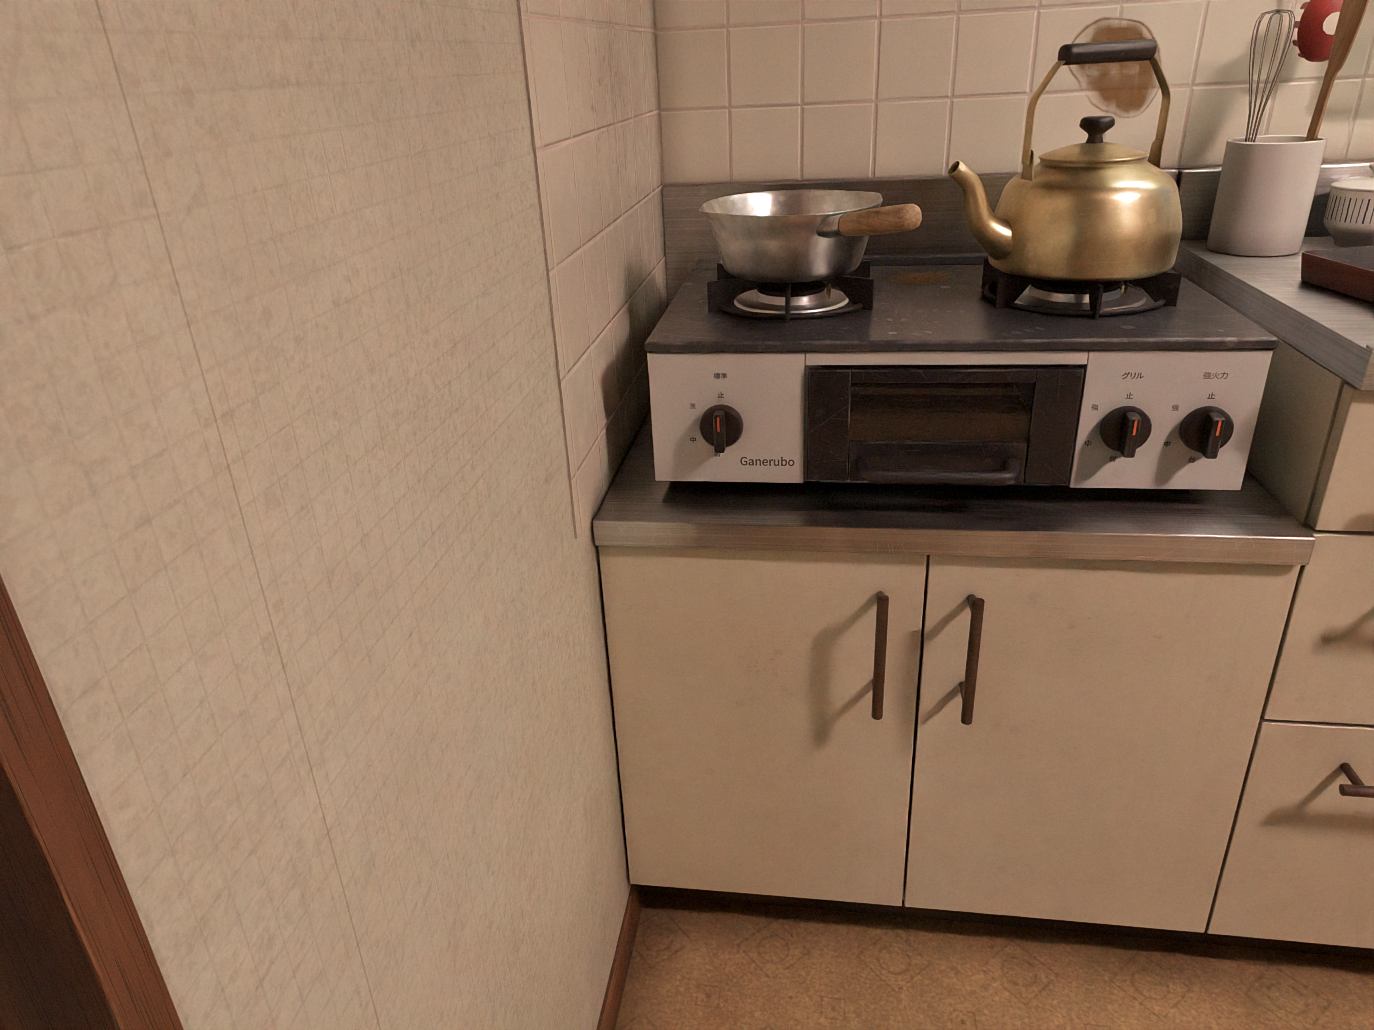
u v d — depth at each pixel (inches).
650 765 44.73
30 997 12.85
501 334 27.99
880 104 50.52
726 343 37.03
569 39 34.29
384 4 20.38
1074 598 37.86
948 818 43.57
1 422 11.15
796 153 52.15
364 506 19.86
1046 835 43.19
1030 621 38.58
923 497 39.56
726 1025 44.70
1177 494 38.74
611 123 41.07
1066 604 38.03
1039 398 36.13
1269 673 38.08
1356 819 40.46
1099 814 42.26
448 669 24.51
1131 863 43.18
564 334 34.35
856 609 39.49
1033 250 37.77
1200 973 46.19
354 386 19.34
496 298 27.51
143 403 13.42
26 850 11.55
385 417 20.72
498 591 28.17
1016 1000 45.25
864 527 37.34
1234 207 45.75
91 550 12.53
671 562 39.77
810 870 46.16
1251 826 41.38
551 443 33.32
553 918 34.87
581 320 36.68
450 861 24.95
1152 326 36.14
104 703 12.82
